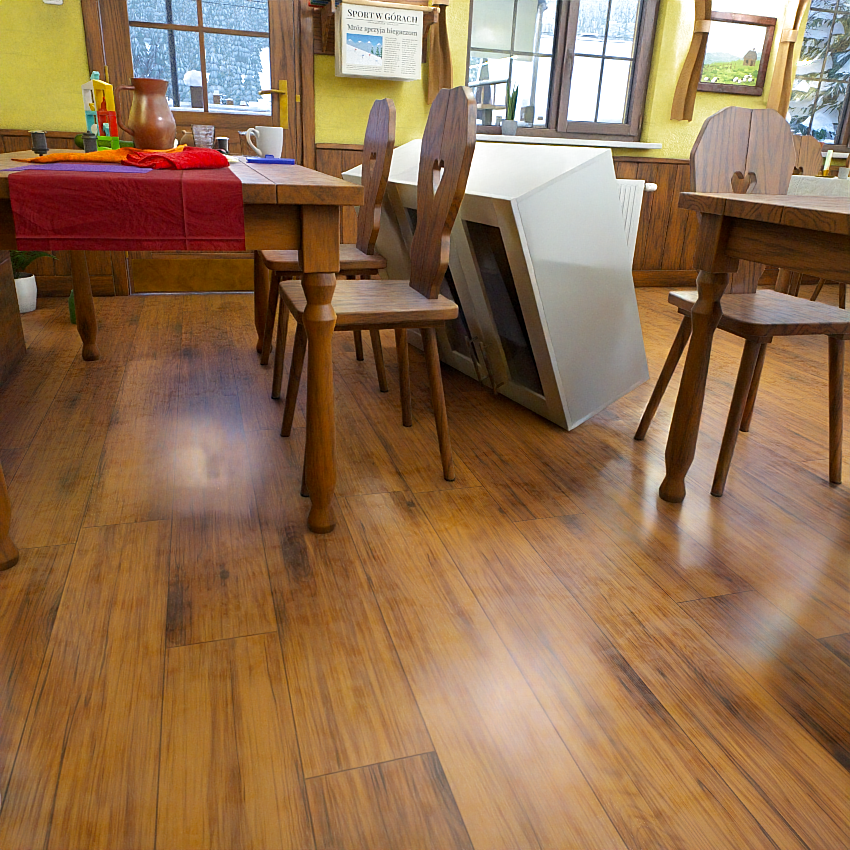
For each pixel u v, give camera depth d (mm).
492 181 2034
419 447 2066
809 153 3981
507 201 1854
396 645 1252
